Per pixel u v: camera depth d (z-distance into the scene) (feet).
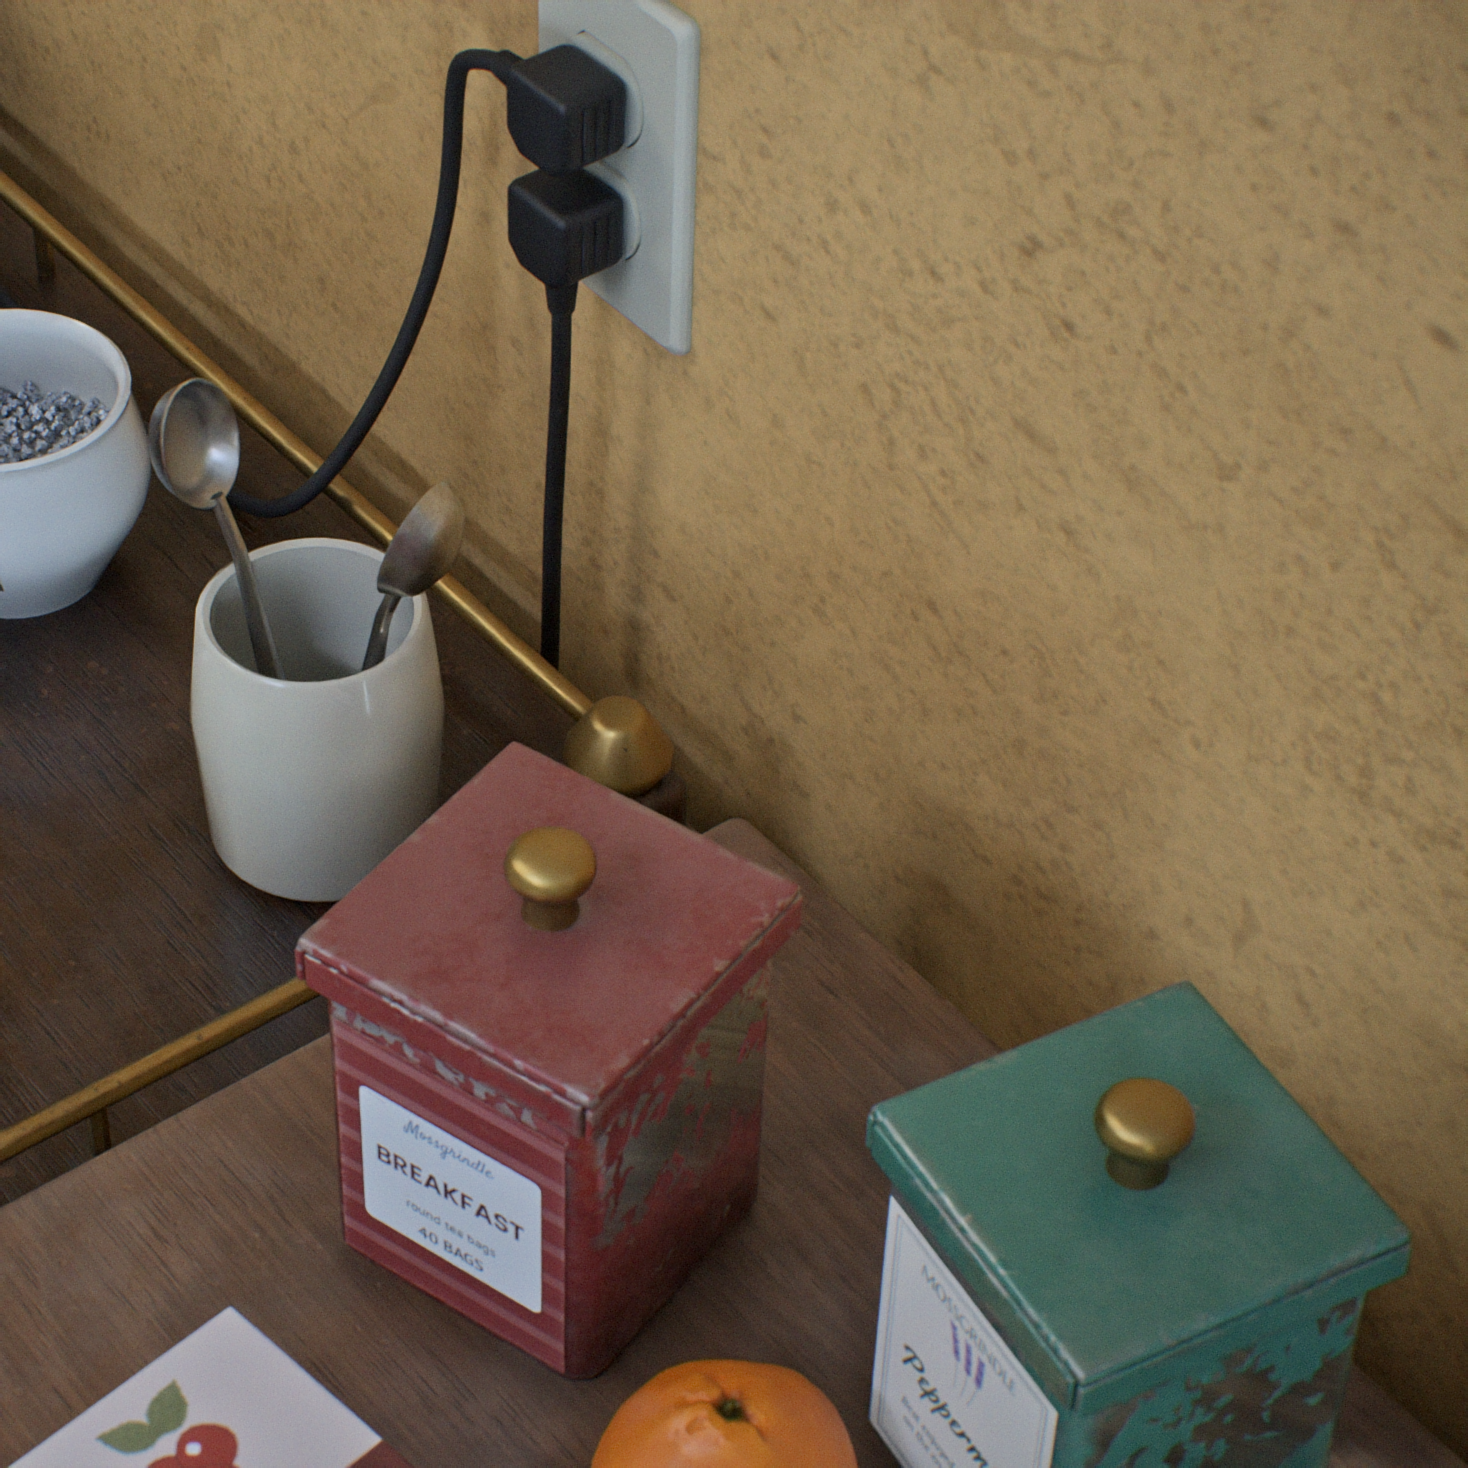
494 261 3.862
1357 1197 2.600
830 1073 3.173
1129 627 3.200
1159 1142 2.564
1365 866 3.062
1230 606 3.070
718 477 3.666
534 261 3.578
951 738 3.508
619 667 3.999
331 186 4.097
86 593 3.948
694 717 3.907
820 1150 3.111
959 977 3.675
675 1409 2.717
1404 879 3.027
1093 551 3.198
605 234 3.549
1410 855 3.007
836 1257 3.028
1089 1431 2.563
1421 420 2.784
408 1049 2.807
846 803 3.719
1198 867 3.260
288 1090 3.172
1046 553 3.257
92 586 3.947
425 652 3.482
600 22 3.470
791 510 3.578
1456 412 2.749
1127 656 3.219
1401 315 2.755
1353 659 2.966
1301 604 2.992
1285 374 2.892
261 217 4.273
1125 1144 2.568
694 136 3.444
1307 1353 2.631
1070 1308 2.535
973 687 3.441
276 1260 3.038
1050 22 2.954
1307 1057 3.241
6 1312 3.005
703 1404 2.711
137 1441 2.676
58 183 4.715
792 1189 3.081
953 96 3.099
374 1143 2.911
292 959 3.555
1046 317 3.117
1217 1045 2.706
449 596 3.812
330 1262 3.035
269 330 4.378
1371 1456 2.874
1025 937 3.543
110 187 4.588
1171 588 3.127
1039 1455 2.612
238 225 4.332
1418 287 2.728
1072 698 3.315
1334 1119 3.245
